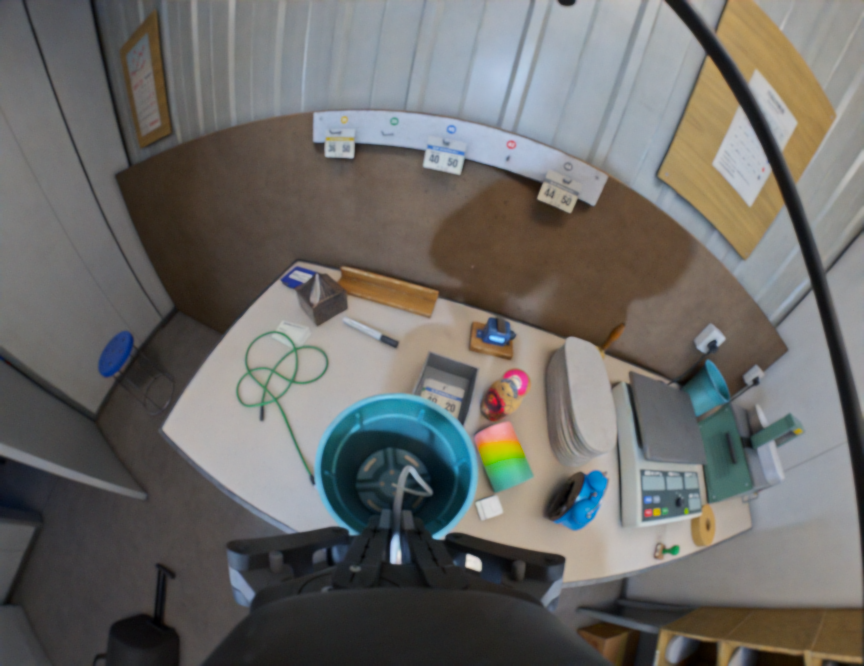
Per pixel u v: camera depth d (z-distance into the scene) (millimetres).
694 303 409
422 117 324
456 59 299
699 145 218
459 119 327
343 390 424
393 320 552
